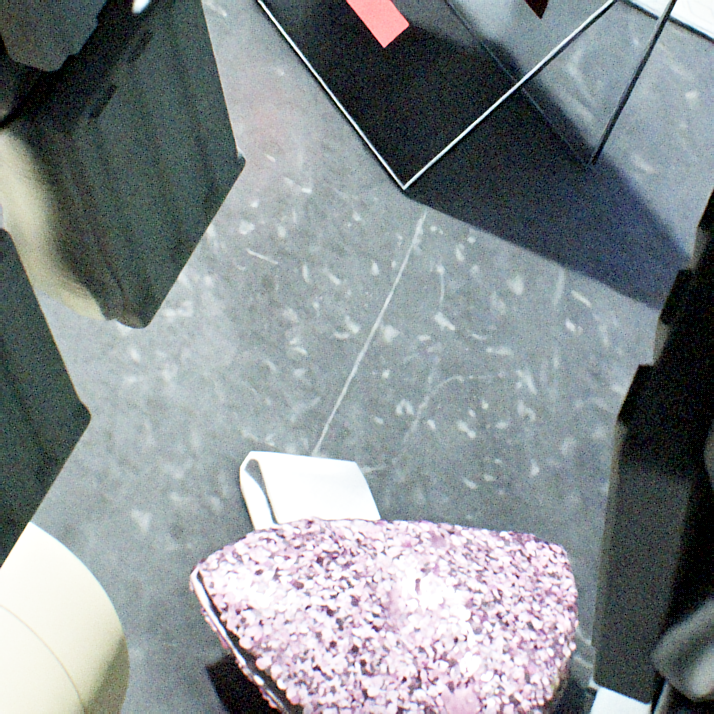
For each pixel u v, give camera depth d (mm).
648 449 87
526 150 453
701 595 97
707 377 89
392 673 273
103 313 161
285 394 339
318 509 310
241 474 315
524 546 311
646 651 102
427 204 411
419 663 287
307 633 273
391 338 369
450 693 284
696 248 97
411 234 399
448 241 405
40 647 194
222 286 351
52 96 144
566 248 431
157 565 293
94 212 151
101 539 291
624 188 467
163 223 161
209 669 284
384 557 296
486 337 388
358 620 276
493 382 378
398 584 293
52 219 152
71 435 155
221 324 343
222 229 363
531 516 354
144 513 299
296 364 347
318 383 347
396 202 405
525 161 449
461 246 407
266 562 280
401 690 273
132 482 303
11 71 139
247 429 327
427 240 401
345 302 369
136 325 163
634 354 415
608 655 105
